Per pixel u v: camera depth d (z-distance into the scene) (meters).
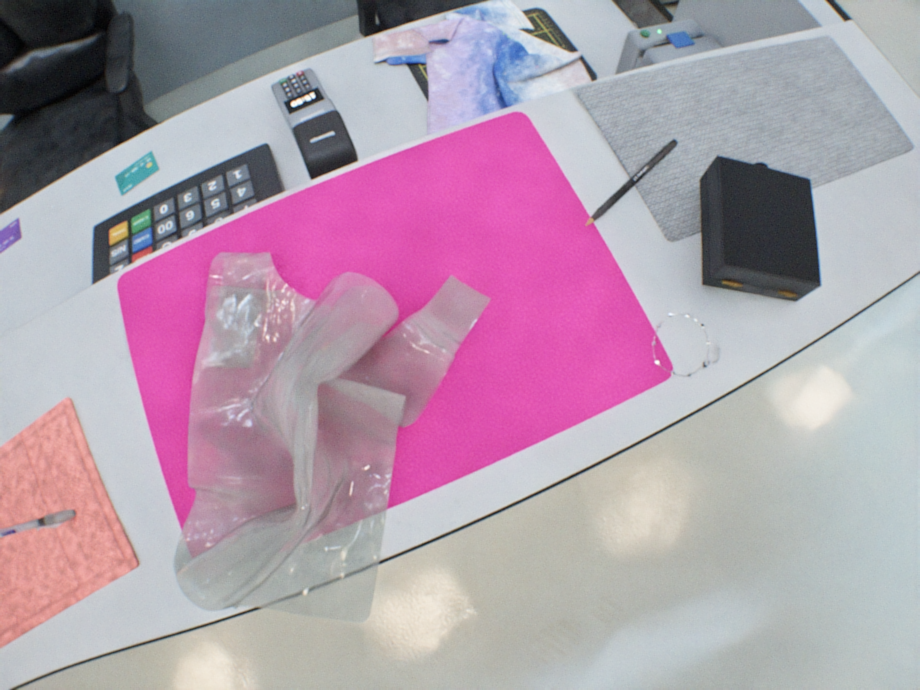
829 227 0.545
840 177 0.563
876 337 1.635
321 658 1.361
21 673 0.403
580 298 0.515
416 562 1.447
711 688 1.324
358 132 0.939
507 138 0.566
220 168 0.880
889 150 0.578
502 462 0.474
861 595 1.385
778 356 0.502
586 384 0.492
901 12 2.142
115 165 0.929
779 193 0.493
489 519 1.482
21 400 0.483
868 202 0.557
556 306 0.513
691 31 0.858
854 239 0.542
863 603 1.377
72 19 1.128
